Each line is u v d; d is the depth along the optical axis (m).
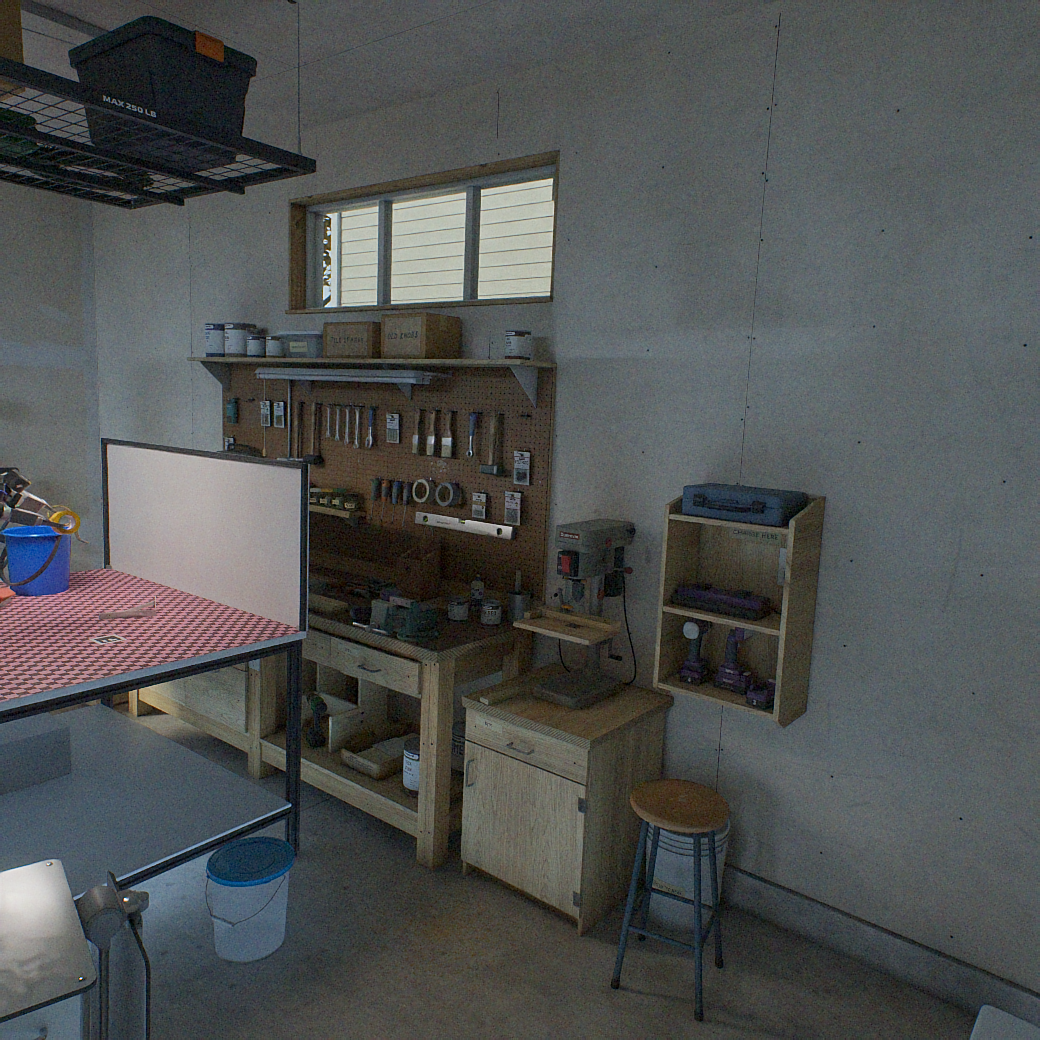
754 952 2.861
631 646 3.316
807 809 2.935
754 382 2.931
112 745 3.724
